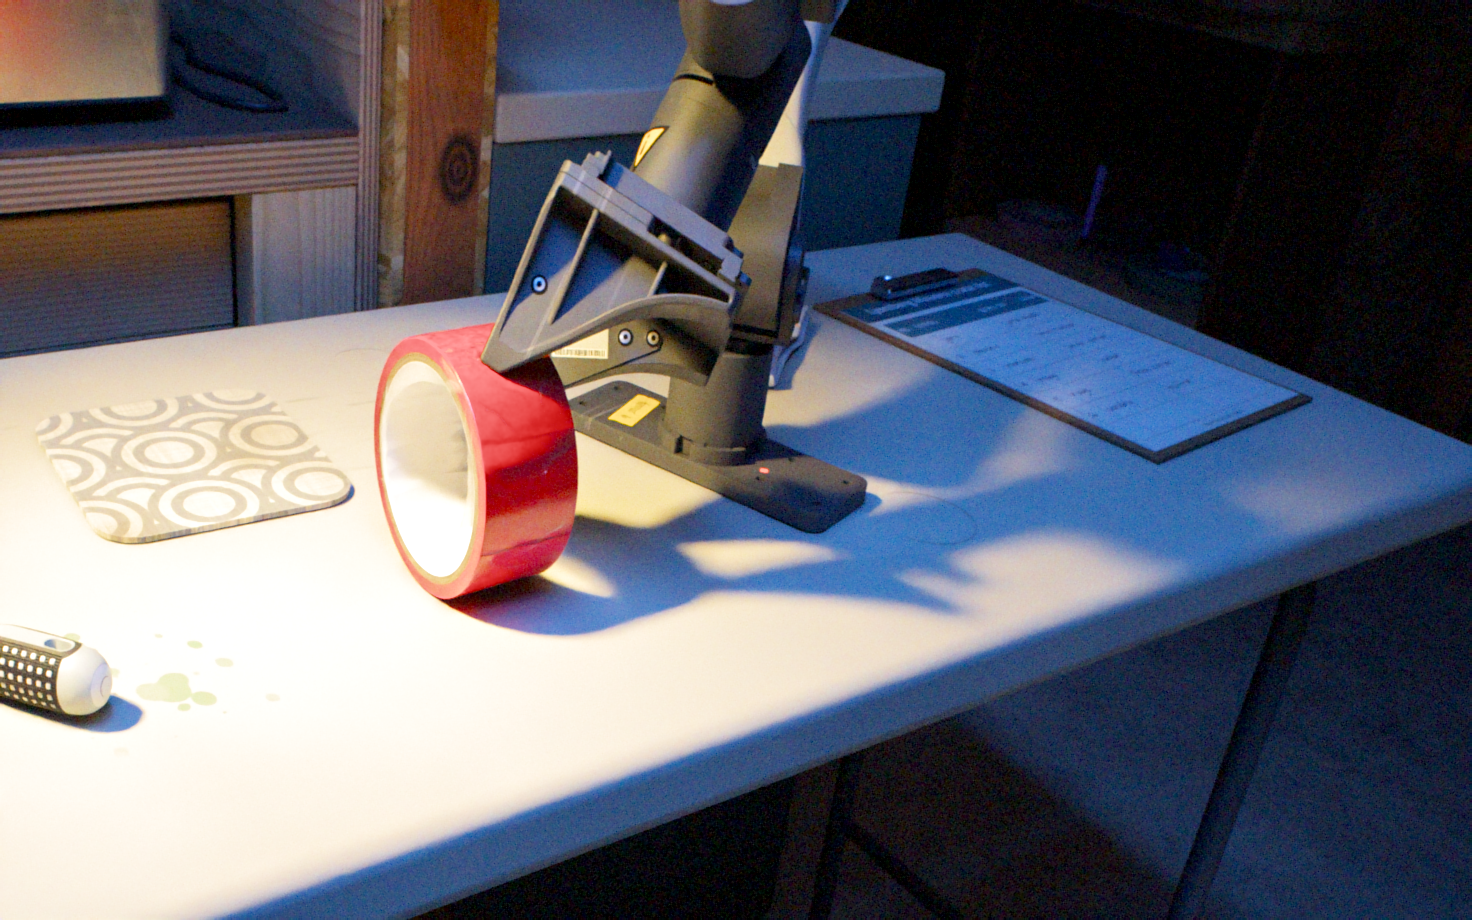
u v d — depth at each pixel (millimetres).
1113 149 2844
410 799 590
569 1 1491
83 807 569
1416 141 2872
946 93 4610
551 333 663
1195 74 2669
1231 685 2342
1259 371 1118
